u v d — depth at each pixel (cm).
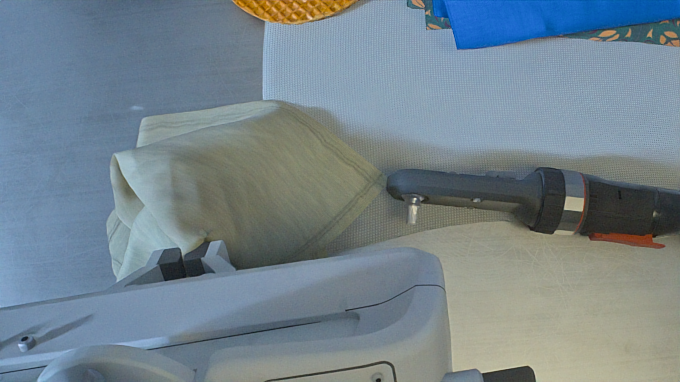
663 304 35.6
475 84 35.0
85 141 30.4
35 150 29.7
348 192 32.5
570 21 33.0
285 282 19.0
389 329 15.4
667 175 36.6
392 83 34.1
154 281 22.2
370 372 14.6
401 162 33.6
